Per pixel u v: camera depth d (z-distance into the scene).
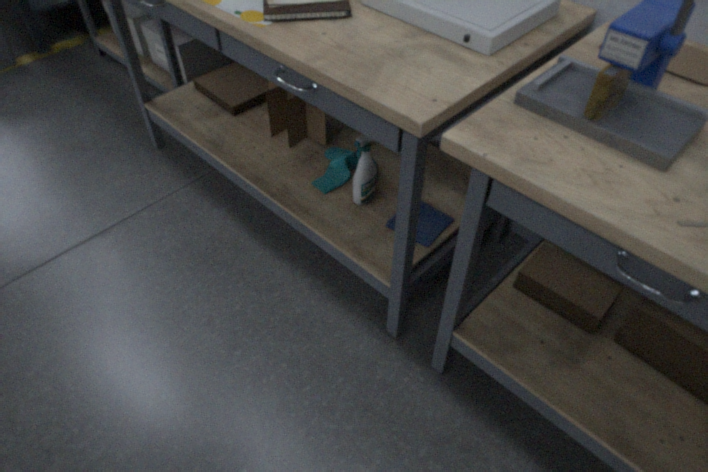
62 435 1.547
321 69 1.221
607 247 0.982
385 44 1.305
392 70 1.219
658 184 0.949
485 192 1.133
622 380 1.404
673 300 0.894
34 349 1.743
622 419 1.330
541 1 1.359
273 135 2.135
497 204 1.122
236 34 1.386
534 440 1.542
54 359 1.718
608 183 0.950
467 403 1.620
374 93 1.152
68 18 3.419
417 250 1.719
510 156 1.003
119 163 2.408
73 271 1.972
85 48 3.146
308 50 1.283
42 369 1.693
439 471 1.481
